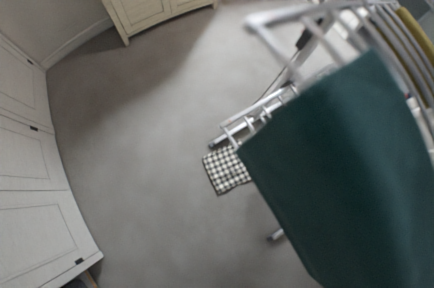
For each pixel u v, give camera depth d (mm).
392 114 152
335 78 149
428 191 133
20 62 767
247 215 978
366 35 1432
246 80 1159
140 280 851
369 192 130
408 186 134
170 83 1126
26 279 321
